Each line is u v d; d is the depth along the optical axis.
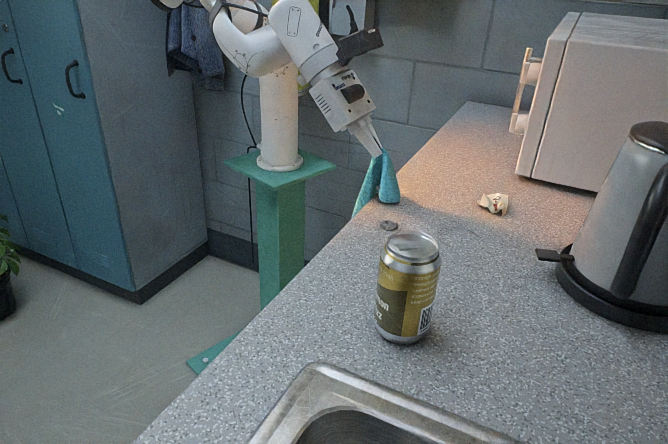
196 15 1.577
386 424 0.475
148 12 1.636
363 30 0.752
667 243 0.562
